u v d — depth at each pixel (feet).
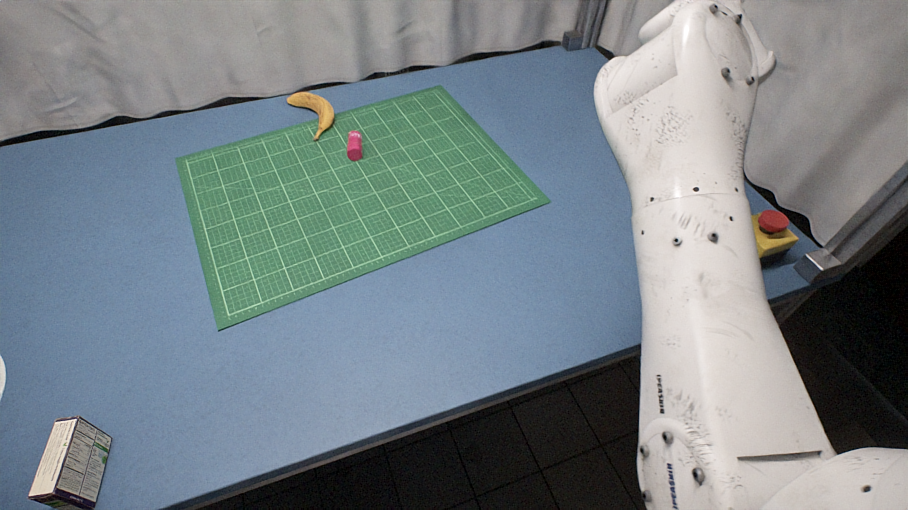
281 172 3.017
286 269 2.523
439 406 2.059
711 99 1.062
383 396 2.088
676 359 1.019
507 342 2.258
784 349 1.003
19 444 1.954
